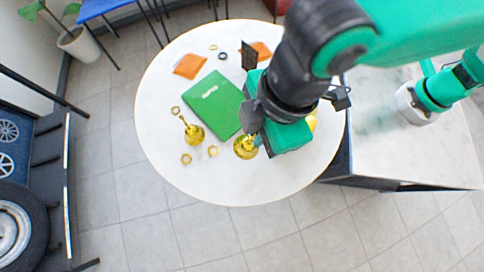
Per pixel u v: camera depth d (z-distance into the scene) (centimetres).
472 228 77.8
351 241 81.0
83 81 121.5
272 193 43.0
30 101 86.9
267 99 16.1
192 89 52.3
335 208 87.6
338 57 9.2
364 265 76.2
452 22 7.7
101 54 131.1
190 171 45.2
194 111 50.8
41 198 71.3
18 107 76.4
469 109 107.8
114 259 79.1
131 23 143.3
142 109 51.7
